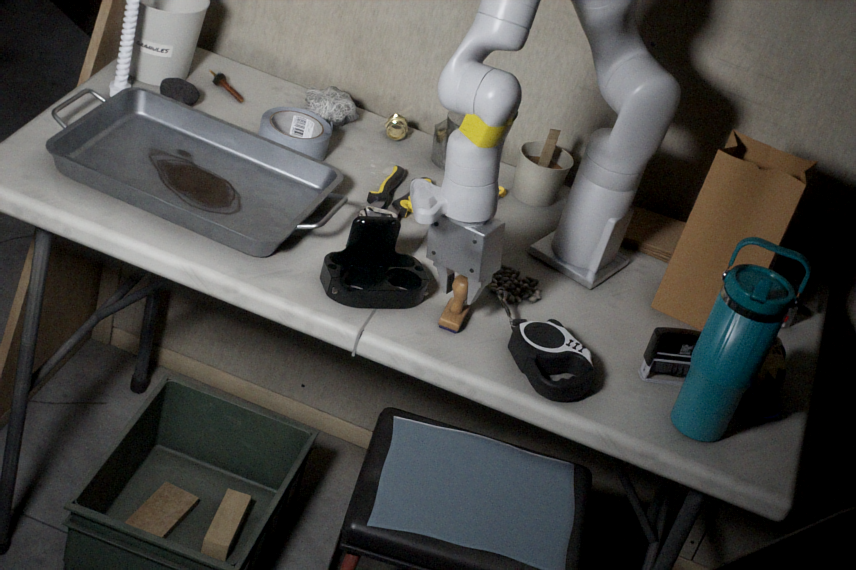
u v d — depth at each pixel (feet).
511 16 5.980
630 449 6.420
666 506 8.133
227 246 6.848
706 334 6.289
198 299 9.462
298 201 7.295
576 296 7.228
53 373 9.485
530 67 7.998
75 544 8.035
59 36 13.192
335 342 6.619
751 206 6.898
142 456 8.973
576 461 9.189
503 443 7.896
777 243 6.907
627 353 6.935
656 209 8.185
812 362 7.270
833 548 4.495
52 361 7.873
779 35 7.505
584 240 7.281
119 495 8.754
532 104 8.101
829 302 8.146
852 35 7.395
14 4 13.474
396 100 8.340
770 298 6.110
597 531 9.422
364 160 7.800
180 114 7.533
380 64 8.260
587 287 7.310
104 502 8.505
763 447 6.595
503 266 7.250
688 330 6.711
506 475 7.695
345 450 9.615
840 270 8.034
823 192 7.844
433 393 9.265
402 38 8.142
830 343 8.267
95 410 9.344
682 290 7.199
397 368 6.589
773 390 6.879
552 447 9.192
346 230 7.206
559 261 7.366
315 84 8.446
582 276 7.307
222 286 6.656
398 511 7.270
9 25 13.132
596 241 7.279
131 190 6.850
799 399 6.974
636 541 8.936
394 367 6.592
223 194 7.172
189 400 8.936
